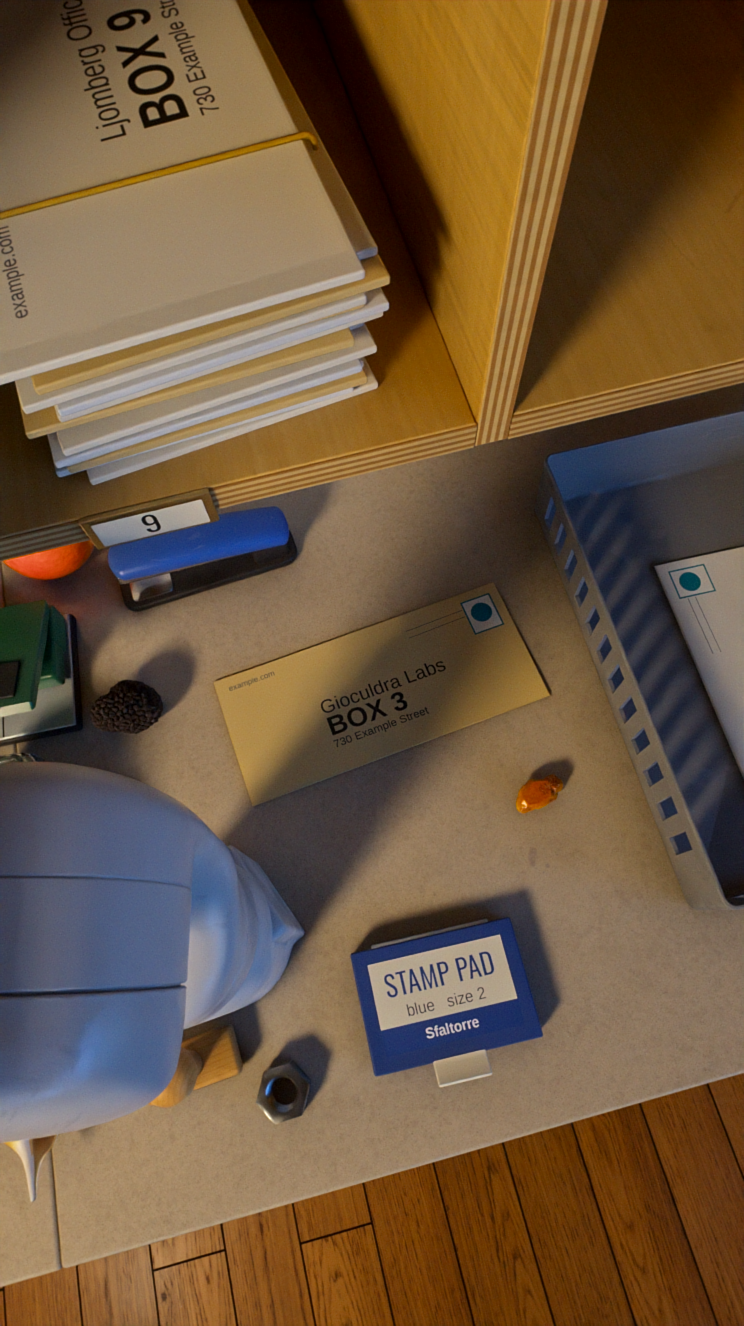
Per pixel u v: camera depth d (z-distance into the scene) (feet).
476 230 0.636
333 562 1.999
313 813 1.754
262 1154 1.506
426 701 1.834
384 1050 1.512
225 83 0.713
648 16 1.006
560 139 0.508
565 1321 3.465
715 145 0.908
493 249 0.609
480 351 0.705
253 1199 1.478
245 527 1.862
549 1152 3.712
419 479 2.084
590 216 0.874
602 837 1.705
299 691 1.859
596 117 0.936
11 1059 0.608
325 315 0.665
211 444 0.775
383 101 0.820
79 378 0.620
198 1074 1.510
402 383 0.796
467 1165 3.706
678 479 2.032
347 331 0.704
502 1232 3.600
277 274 0.620
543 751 1.785
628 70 0.967
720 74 0.956
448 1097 1.529
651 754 1.619
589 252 0.853
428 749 1.799
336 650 1.895
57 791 0.699
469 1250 3.579
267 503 2.078
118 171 0.674
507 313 0.641
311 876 1.702
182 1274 3.594
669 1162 3.675
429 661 1.873
